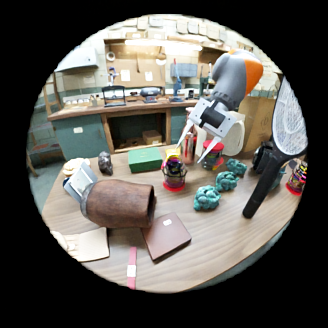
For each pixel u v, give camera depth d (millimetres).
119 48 1534
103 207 263
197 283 212
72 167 508
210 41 1881
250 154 680
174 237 292
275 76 2008
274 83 2083
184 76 1917
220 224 335
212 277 221
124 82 1782
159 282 217
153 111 1616
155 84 1948
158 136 1919
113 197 272
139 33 1389
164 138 2173
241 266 736
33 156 1764
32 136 1588
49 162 1932
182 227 316
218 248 279
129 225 275
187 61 1948
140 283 213
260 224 323
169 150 685
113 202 267
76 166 519
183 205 397
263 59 2106
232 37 1934
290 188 420
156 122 2294
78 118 1329
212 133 416
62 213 352
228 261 249
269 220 330
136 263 252
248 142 673
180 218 357
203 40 1842
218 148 488
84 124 1384
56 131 1297
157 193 442
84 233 296
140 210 255
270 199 400
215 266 242
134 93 1542
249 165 587
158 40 1510
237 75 342
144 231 306
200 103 400
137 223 269
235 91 356
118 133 2152
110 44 1396
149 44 1650
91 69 1562
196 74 1954
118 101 1717
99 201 268
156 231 305
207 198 366
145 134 1991
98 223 274
